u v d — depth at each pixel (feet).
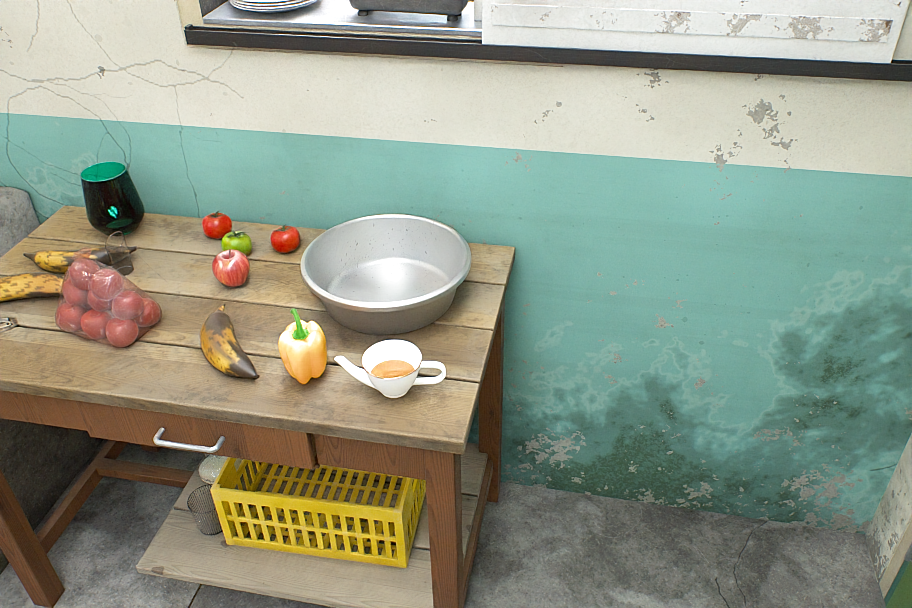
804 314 5.756
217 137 5.871
